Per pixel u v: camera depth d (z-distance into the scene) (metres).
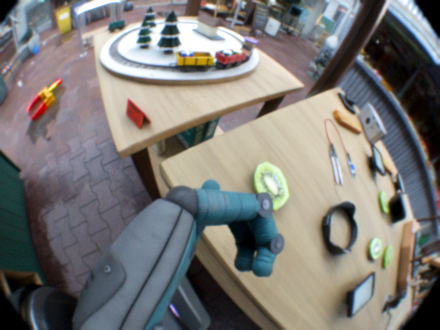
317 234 0.165
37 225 0.592
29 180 0.705
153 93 0.355
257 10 2.423
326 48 3.546
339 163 0.236
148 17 0.439
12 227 0.319
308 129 0.254
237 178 0.181
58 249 0.596
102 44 0.460
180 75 0.380
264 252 0.076
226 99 0.392
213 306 0.701
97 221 0.797
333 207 0.178
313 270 0.141
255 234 0.081
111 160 1.012
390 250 0.155
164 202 0.058
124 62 0.388
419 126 1.348
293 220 0.169
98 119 1.142
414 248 0.132
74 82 1.298
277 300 0.119
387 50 1.207
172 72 0.381
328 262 0.147
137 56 0.402
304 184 0.197
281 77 0.531
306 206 0.182
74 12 1.821
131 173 1.007
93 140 1.045
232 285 0.419
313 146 0.237
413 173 1.447
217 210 0.066
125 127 0.296
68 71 1.379
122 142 0.279
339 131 0.285
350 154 0.259
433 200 0.848
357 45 0.262
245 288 0.125
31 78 1.200
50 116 1.027
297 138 0.235
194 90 0.386
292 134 0.237
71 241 0.668
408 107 1.999
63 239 0.648
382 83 1.515
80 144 1.001
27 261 0.316
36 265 0.407
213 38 0.538
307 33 4.322
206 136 0.924
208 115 0.358
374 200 0.219
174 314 0.273
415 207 1.392
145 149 0.351
